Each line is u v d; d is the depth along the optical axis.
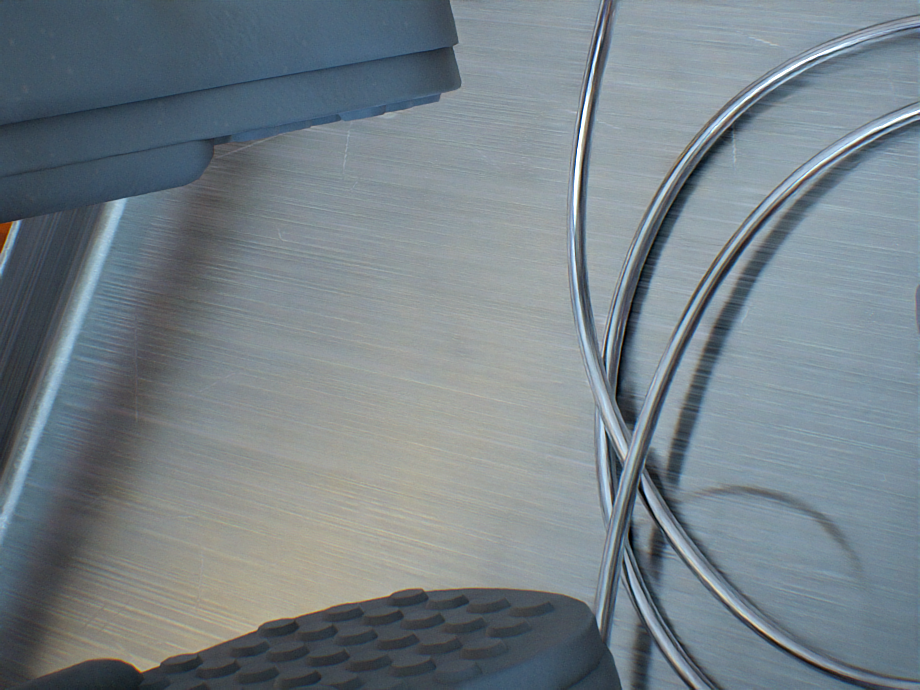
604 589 0.461
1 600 0.567
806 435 0.459
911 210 0.461
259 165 0.563
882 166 0.468
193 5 0.139
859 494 0.449
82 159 0.133
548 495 0.488
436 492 0.504
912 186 0.463
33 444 0.576
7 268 0.566
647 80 0.506
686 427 0.475
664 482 0.474
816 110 0.480
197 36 0.138
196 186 0.573
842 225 0.469
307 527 0.521
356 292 0.534
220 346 0.552
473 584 0.492
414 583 0.500
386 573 0.505
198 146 0.138
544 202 0.512
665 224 0.492
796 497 0.456
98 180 0.134
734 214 0.484
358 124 0.549
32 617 0.559
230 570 0.530
